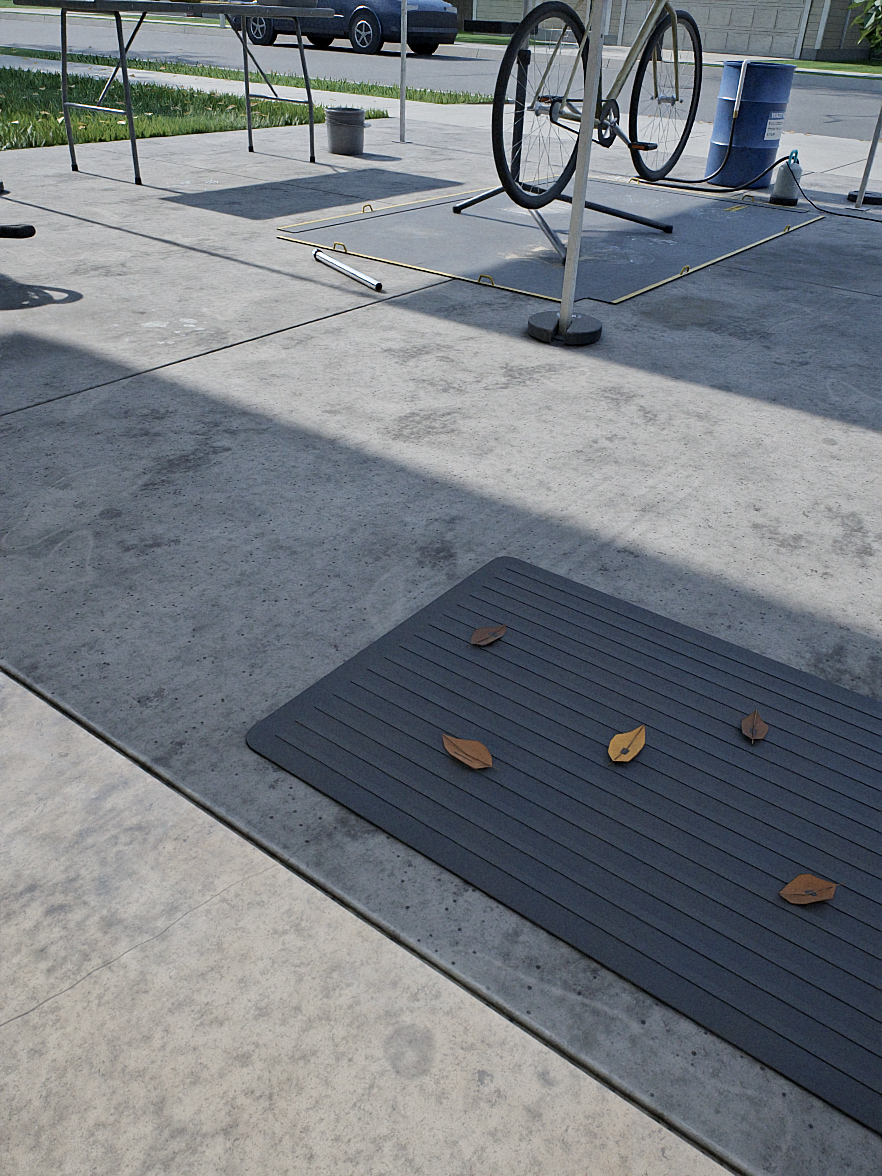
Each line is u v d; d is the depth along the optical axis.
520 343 2.527
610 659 1.301
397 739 1.140
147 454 1.816
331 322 2.615
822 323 2.837
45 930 0.891
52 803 1.030
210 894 0.936
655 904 0.945
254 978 0.858
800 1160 0.741
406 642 1.314
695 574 1.518
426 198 4.366
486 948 0.896
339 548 1.538
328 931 0.905
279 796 1.055
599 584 1.478
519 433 1.990
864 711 1.225
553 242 3.408
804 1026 0.836
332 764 1.096
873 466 1.926
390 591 1.433
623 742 1.151
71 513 1.599
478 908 0.936
